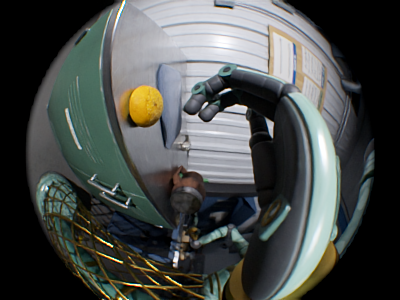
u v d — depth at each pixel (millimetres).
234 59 319
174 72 235
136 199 235
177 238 569
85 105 75
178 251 483
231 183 850
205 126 580
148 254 430
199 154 705
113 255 466
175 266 380
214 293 61
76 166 219
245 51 285
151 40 88
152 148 205
